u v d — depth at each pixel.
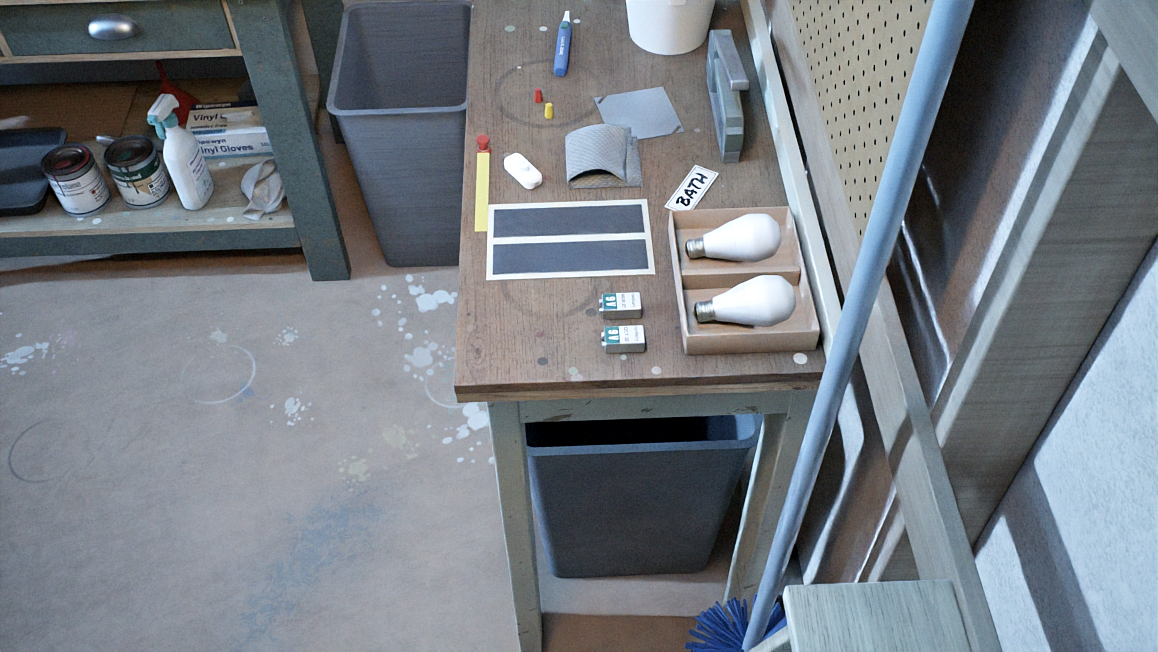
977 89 1.044
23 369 2.296
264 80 2.006
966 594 0.849
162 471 2.121
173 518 2.051
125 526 2.042
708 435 1.945
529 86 1.507
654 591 1.937
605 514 1.742
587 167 1.346
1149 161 0.681
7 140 2.451
